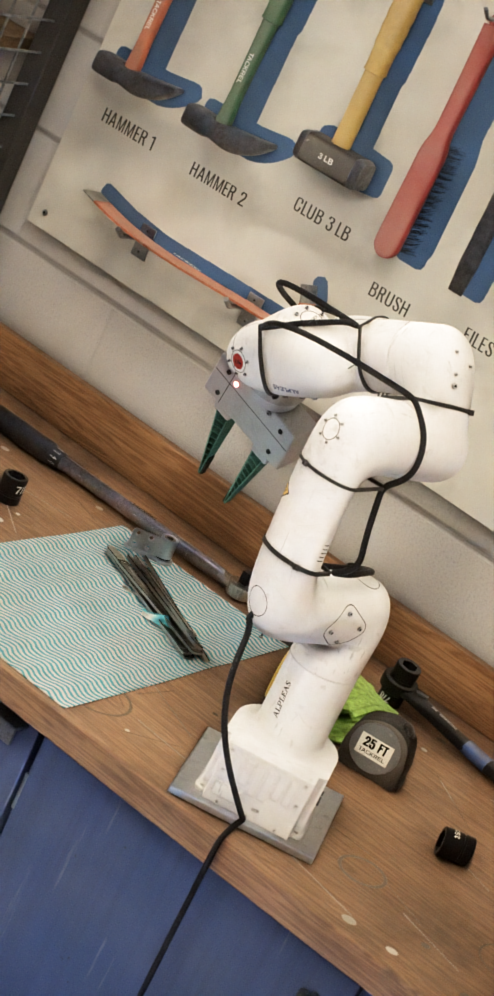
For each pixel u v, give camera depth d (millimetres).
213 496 3099
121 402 3194
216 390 2613
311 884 2376
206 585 2964
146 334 3160
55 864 2562
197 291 3083
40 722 2503
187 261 3088
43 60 3165
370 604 2377
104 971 2538
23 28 3218
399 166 2898
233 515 3084
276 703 2429
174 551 3009
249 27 3001
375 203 2922
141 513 3027
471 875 2545
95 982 2546
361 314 2948
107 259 3160
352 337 2395
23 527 2883
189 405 3131
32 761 2584
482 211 2840
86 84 3154
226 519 3091
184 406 3136
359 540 3003
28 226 3257
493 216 2779
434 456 2309
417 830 2590
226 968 2445
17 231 3268
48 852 2566
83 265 3209
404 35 2828
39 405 3248
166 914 2482
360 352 2379
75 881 2548
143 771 2444
